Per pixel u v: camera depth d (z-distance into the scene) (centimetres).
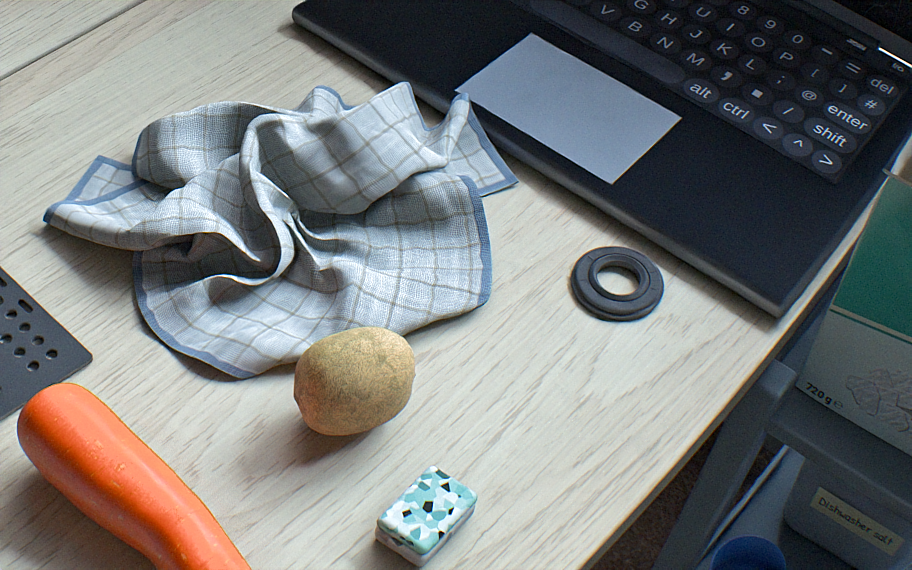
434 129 67.3
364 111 62.2
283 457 52.3
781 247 59.0
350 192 61.2
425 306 57.3
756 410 58.2
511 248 61.4
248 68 72.1
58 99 70.1
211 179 62.8
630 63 70.1
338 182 61.4
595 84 68.8
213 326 57.6
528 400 54.2
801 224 60.2
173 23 75.3
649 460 51.3
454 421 53.5
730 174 63.2
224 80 71.3
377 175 61.1
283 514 50.0
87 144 67.3
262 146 62.6
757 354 55.5
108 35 74.4
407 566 47.9
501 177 64.9
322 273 59.0
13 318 58.2
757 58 70.2
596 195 62.6
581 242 61.6
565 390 54.6
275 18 75.6
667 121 66.4
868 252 52.7
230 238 58.5
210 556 45.5
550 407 53.9
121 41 74.0
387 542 48.2
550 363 55.8
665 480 51.4
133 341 57.2
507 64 70.2
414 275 58.7
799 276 57.5
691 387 54.3
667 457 51.4
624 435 52.5
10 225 62.8
